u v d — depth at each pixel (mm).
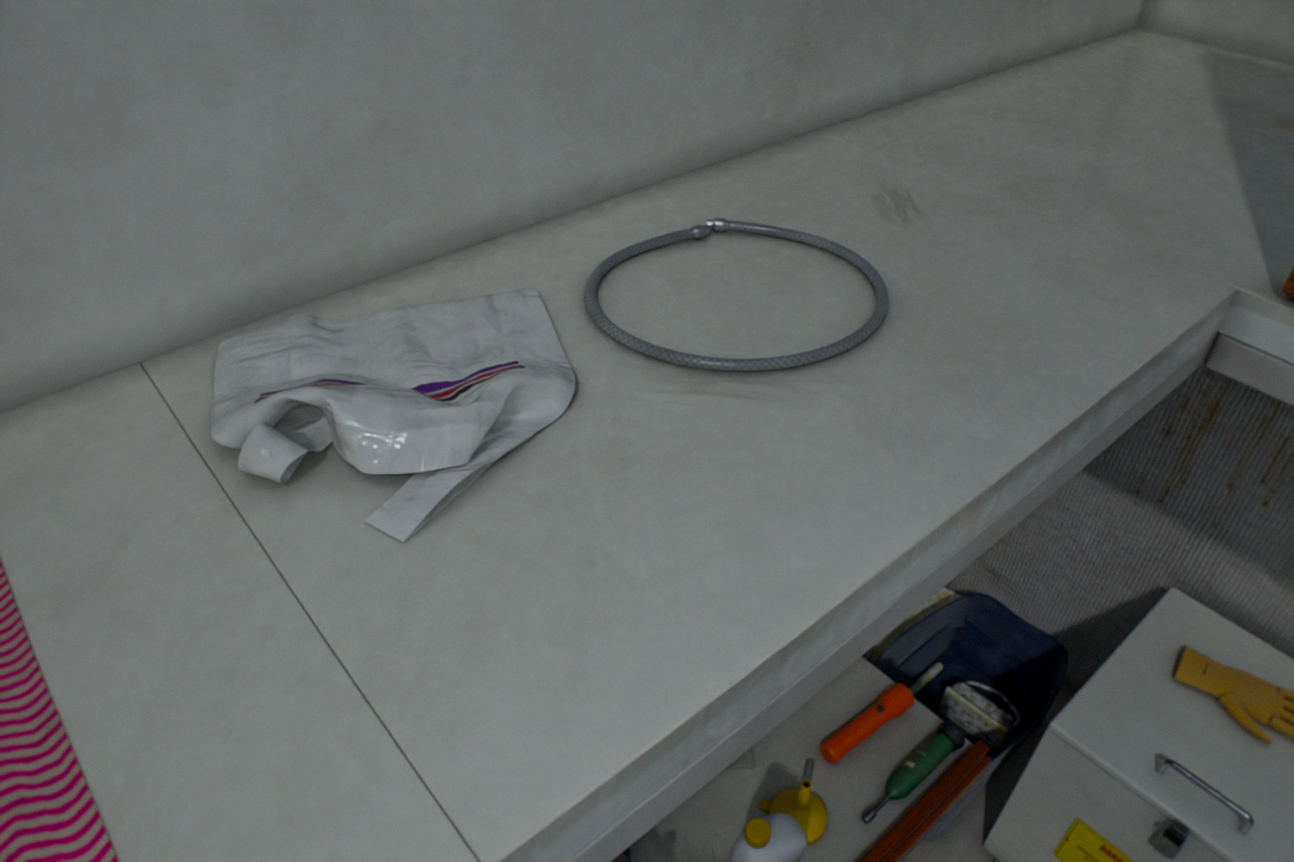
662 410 781
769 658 575
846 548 650
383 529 659
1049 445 763
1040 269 995
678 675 562
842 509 683
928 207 1122
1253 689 1508
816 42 1243
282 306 909
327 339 853
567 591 616
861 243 1040
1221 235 1074
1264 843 1310
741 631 590
